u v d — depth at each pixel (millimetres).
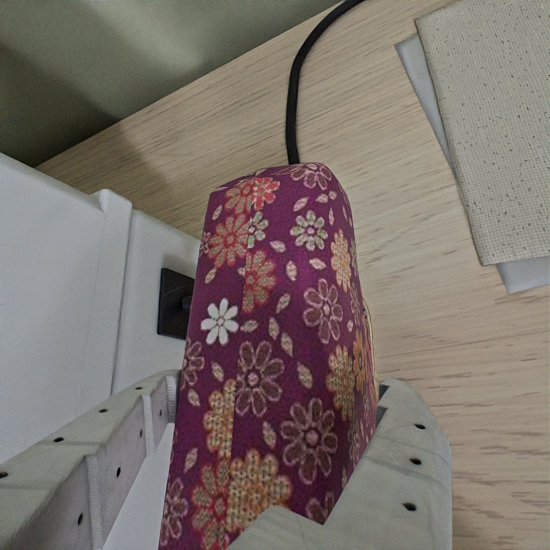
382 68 240
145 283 179
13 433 116
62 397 131
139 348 164
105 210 173
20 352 125
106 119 399
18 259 134
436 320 168
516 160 178
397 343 172
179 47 333
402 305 178
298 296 92
